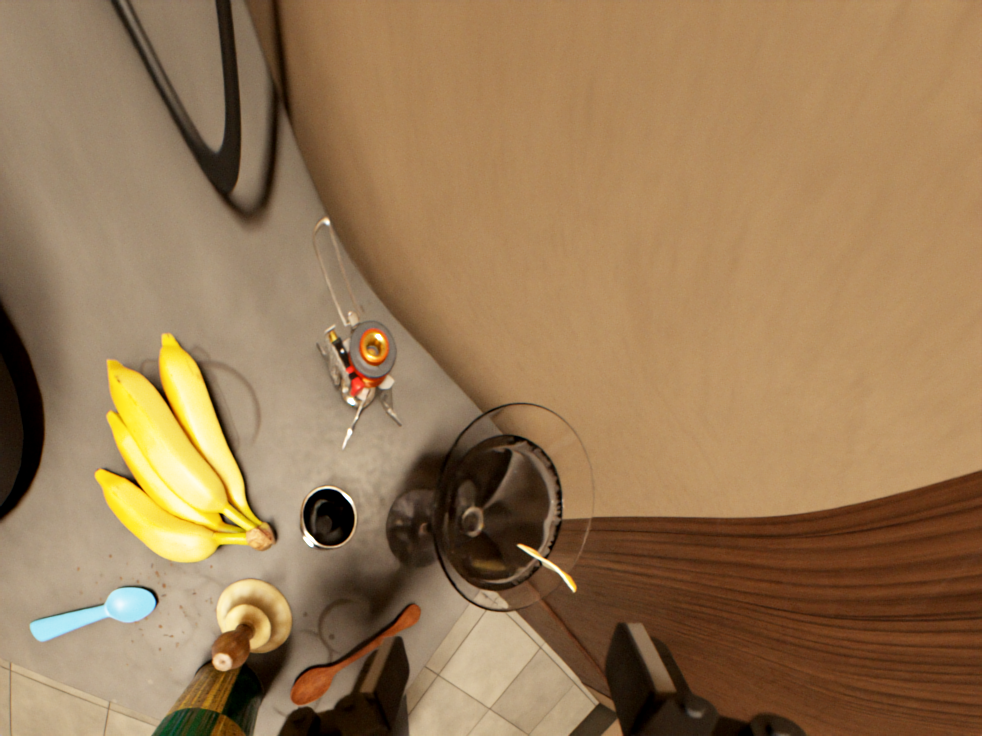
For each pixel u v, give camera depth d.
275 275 0.166
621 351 0.140
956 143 0.089
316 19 0.131
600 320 0.134
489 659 1.023
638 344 0.134
